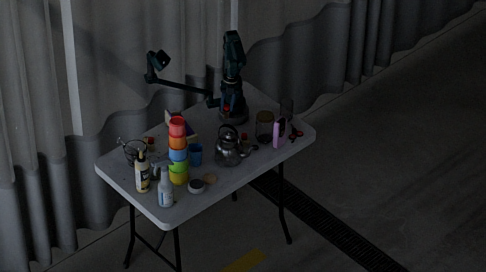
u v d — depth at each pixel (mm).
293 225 5648
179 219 4648
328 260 5458
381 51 6523
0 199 4888
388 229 5630
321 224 5667
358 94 6503
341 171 5974
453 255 5487
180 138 4629
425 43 6922
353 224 5657
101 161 4911
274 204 5768
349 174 5955
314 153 6087
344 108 6398
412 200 5800
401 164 6023
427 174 5961
